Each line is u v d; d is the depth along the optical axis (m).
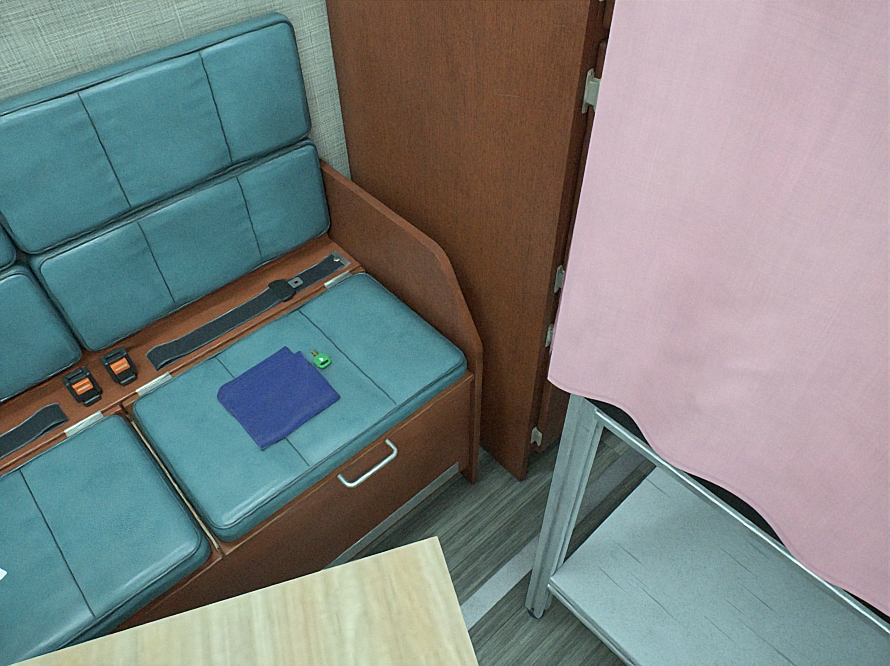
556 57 0.788
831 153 0.378
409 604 0.587
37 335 1.029
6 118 0.842
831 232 0.406
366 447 1.091
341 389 1.106
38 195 0.916
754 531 0.654
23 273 0.966
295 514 1.062
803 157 0.392
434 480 1.370
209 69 0.988
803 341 0.469
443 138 1.047
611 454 1.550
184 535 0.931
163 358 1.155
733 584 1.110
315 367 1.141
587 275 0.582
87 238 1.006
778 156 0.407
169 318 1.232
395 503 1.303
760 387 0.520
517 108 0.884
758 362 0.504
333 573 0.607
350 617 0.580
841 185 0.385
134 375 1.131
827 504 0.526
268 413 1.072
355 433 1.047
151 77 0.931
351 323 1.206
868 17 0.331
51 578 0.891
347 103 1.220
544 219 0.959
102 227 1.021
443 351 1.157
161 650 0.563
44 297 1.009
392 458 1.083
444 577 0.603
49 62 0.881
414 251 1.134
